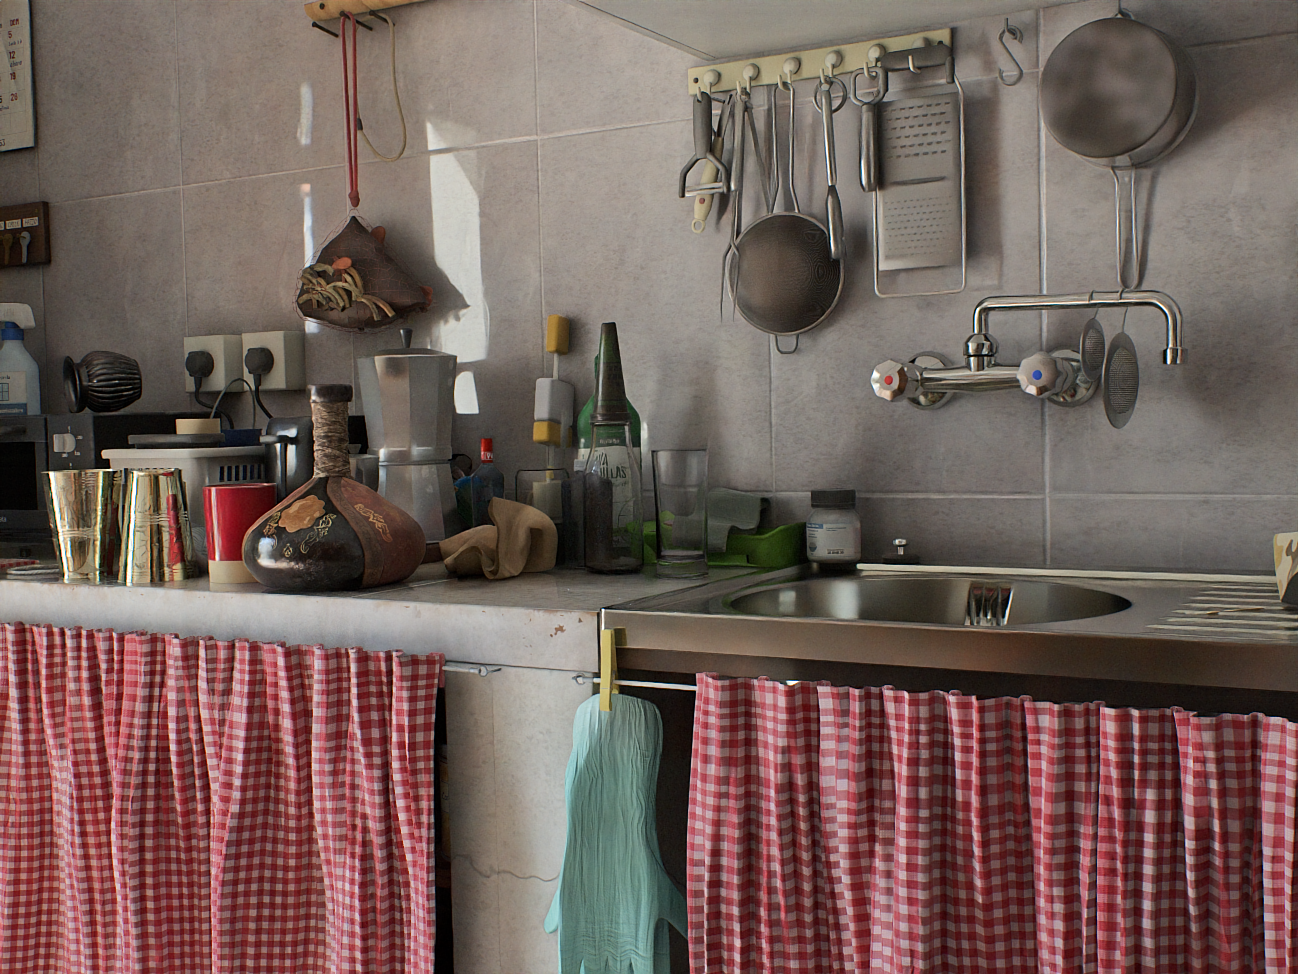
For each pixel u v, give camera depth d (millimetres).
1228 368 1558
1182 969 1100
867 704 1216
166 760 1617
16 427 2087
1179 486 1589
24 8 2447
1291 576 1283
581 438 1833
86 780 1685
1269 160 1529
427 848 1426
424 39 2057
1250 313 1545
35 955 1742
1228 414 1561
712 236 1851
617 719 1350
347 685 1494
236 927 1531
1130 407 1562
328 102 2148
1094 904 1126
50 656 1702
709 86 1825
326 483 1634
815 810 1251
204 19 2262
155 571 1732
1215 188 1556
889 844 1207
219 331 2279
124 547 1746
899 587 1647
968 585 1630
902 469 1743
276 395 2227
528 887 1432
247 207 2237
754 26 1683
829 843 1237
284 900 1540
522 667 1424
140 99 2339
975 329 1625
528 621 1416
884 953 1206
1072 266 1633
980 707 1151
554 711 1407
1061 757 1128
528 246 1988
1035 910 1174
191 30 2276
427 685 1438
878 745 1212
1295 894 1052
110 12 2362
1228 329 1556
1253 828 1076
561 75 1949
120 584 1718
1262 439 1545
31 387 2406
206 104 2268
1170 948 1102
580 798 1347
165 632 1662
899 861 1183
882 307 1745
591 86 1927
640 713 1352
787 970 1260
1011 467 1678
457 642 1459
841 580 1639
